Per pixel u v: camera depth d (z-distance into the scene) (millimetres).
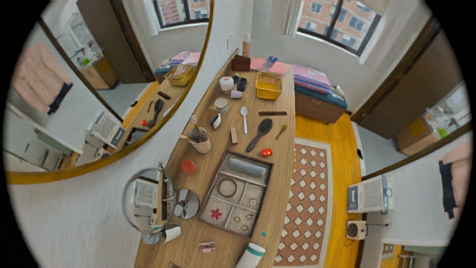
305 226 999
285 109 628
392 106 1000
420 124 815
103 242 148
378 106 1144
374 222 757
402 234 384
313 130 1530
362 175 1213
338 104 1189
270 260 320
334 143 1441
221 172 454
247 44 753
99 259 121
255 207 410
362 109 1374
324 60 1181
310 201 1117
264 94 674
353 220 962
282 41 1173
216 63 611
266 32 1129
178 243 342
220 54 619
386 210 617
